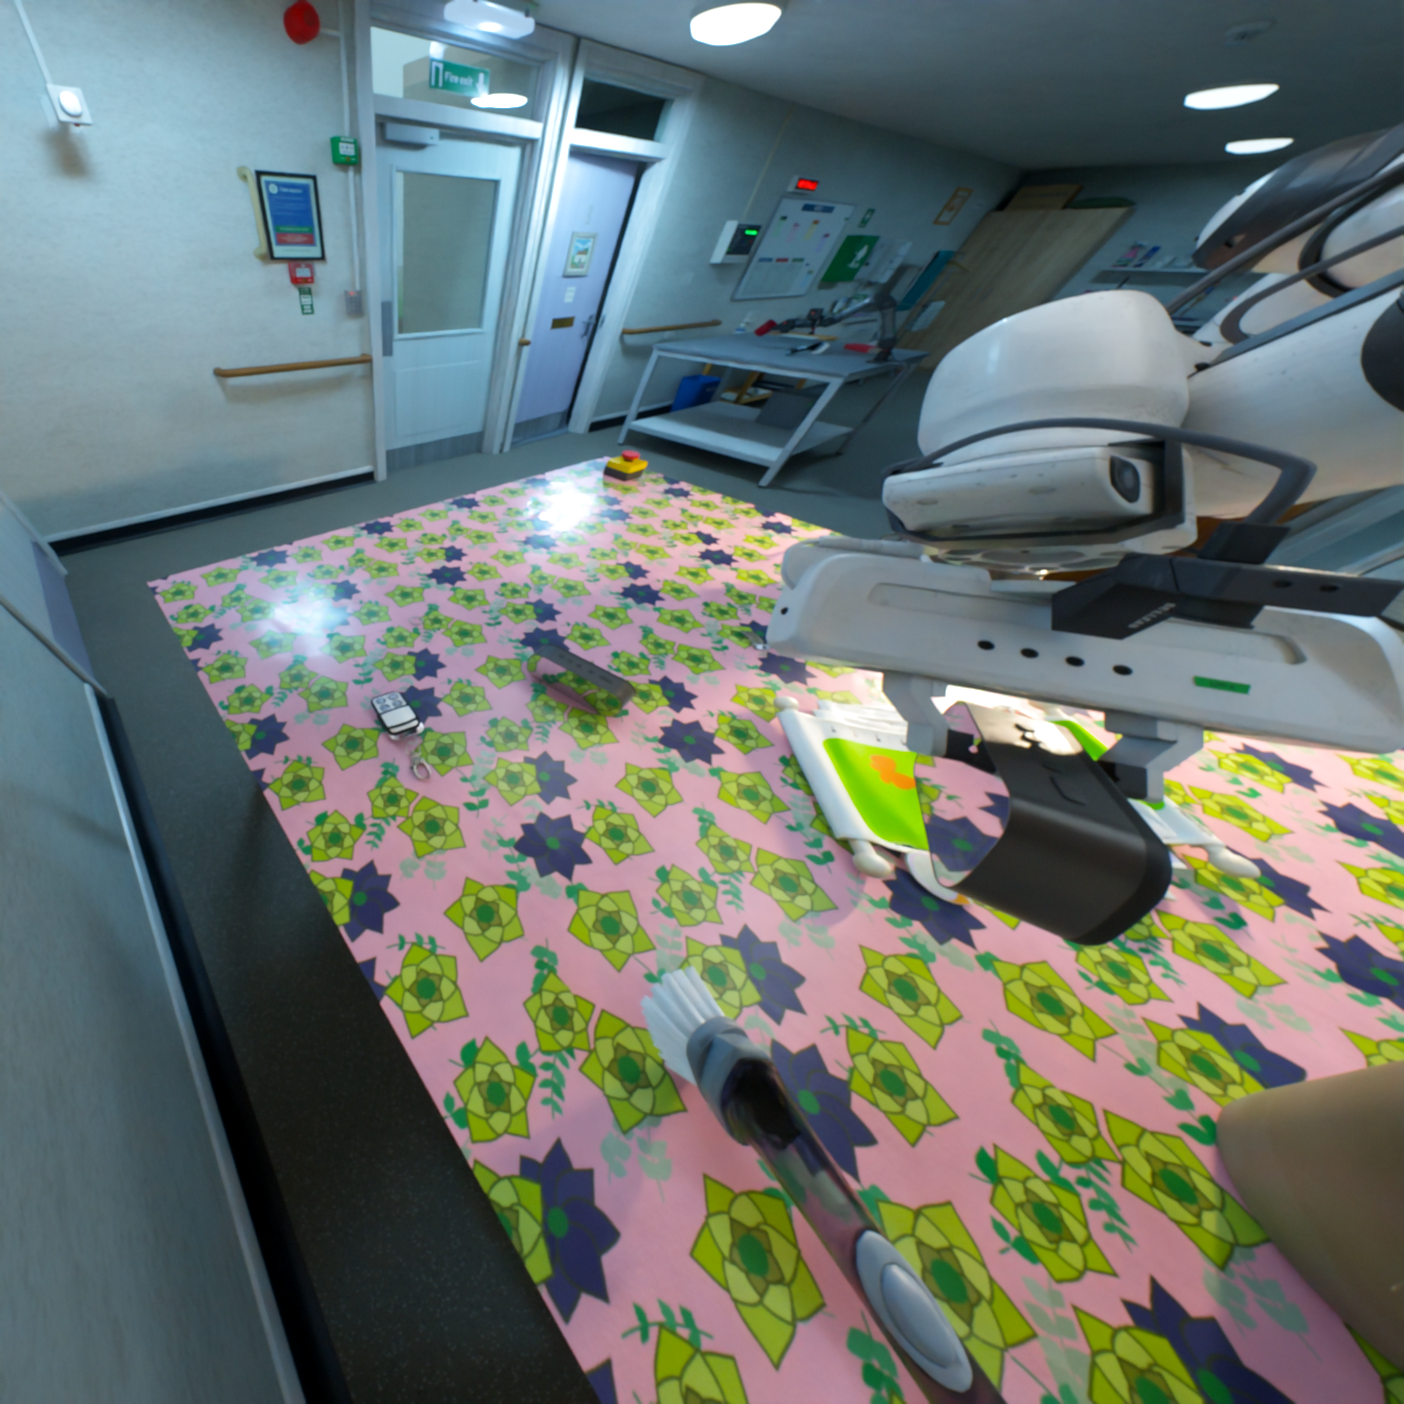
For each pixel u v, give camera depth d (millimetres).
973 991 378
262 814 1262
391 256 2254
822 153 3206
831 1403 242
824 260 4069
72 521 2233
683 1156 308
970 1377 229
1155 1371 250
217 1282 569
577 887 437
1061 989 380
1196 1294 269
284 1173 774
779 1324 260
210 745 1434
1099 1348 255
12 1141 429
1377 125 3117
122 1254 469
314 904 1090
